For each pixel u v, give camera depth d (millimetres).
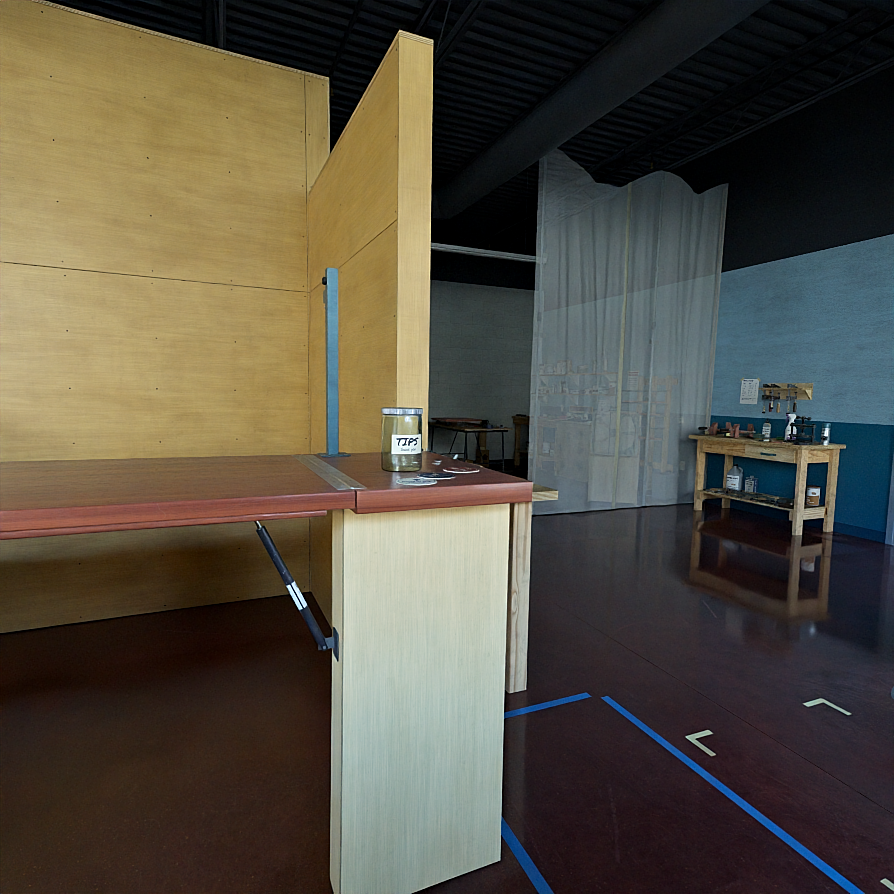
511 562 2434
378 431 2210
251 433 3417
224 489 1216
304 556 3618
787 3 4428
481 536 1491
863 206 5382
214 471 1468
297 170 3380
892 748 2204
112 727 2217
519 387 10167
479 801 1568
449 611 1474
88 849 1655
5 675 2608
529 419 9594
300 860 1613
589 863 1622
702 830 1756
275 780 1926
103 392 3095
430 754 1492
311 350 3469
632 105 5839
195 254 3207
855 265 5444
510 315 9950
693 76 5346
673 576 4131
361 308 2395
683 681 2634
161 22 4781
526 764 2025
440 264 9333
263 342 3394
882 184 5242
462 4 4399
